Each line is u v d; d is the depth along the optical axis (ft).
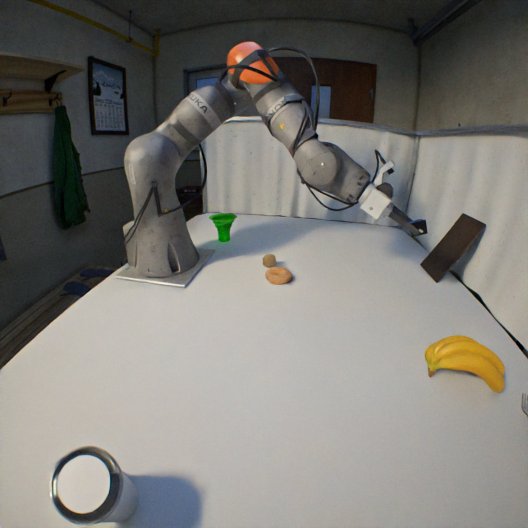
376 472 0.774
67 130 3.248
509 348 1.303
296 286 2.257
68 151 3.382
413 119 5.530
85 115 3.983
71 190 3.623
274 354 1.487
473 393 1.045
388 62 4.865
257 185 4.461
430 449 0.814
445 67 3.552
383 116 5.704
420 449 0.829
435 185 3.039
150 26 4.591
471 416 0.911
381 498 0.658
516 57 1.553
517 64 1.600
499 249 1.764
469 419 0.899
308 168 1.704
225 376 1.319
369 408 1.097
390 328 1.687
